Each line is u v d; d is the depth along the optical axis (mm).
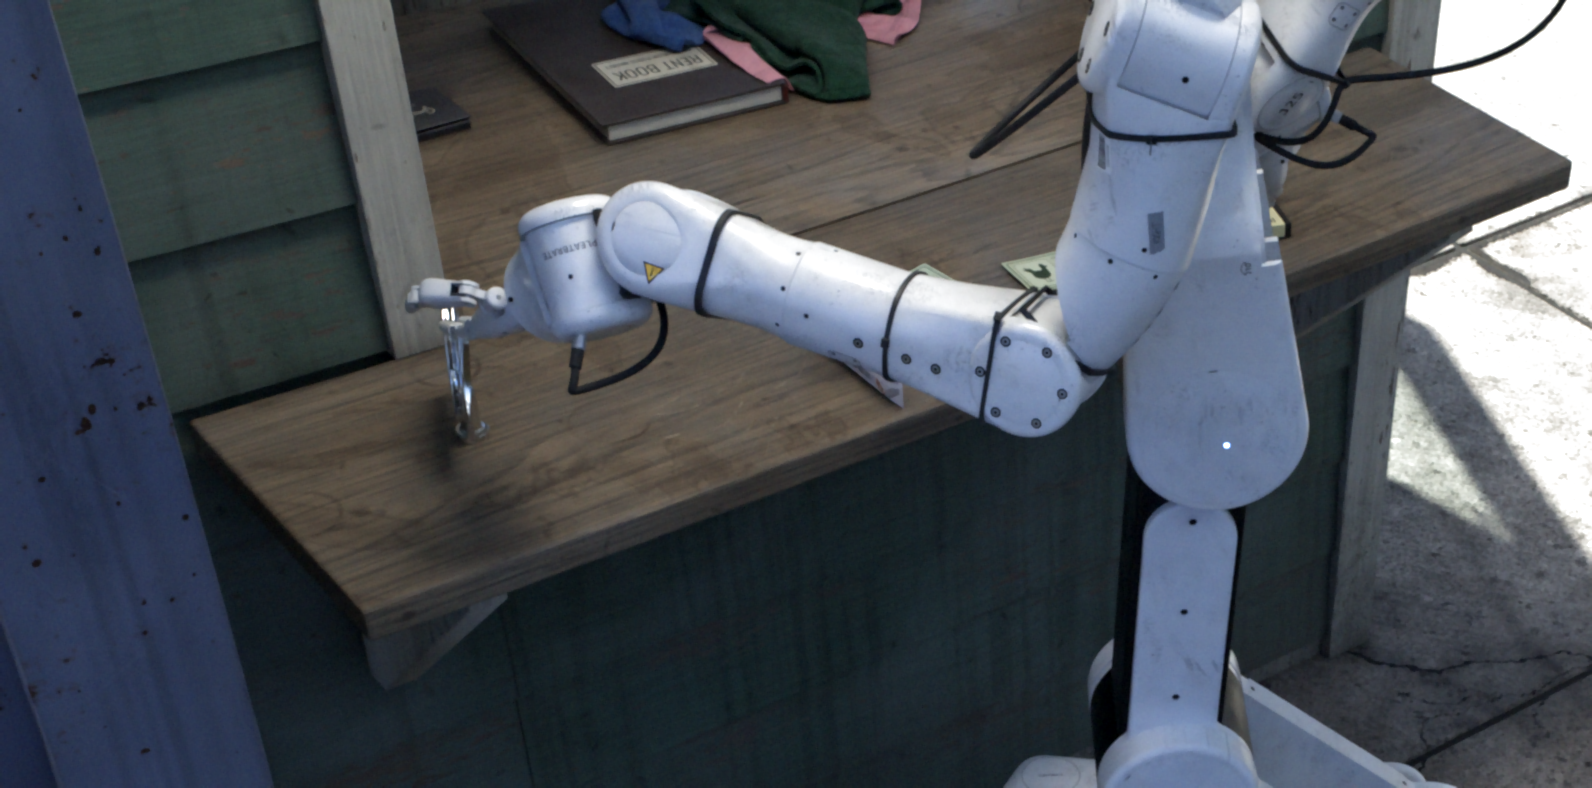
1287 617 3501
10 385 1706
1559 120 4871
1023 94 2853
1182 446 2150
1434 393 4139
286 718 2549
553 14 2886
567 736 2788
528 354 2408
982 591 3076
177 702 1913
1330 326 3221
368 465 2261
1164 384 2108
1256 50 1746
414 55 2847
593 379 2382
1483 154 2789
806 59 2824
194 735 1937
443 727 2681
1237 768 2394
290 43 2178
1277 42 2140
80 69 2089
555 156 2696
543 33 2850
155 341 2251
